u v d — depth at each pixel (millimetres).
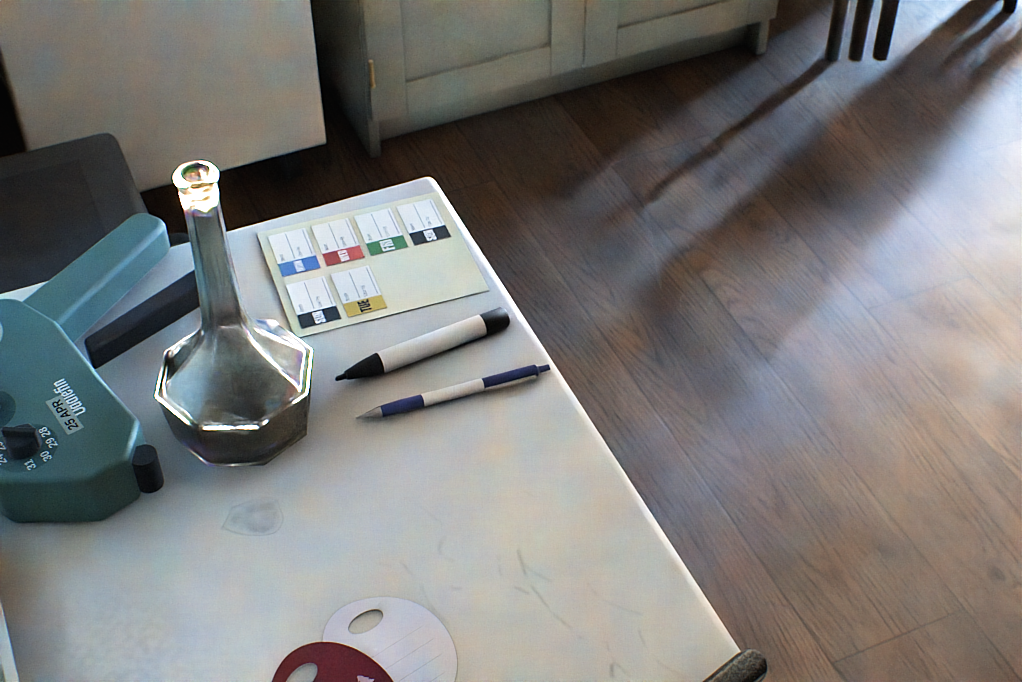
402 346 1022
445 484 953
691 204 2314
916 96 2520
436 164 2391
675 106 2503
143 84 2071
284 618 879
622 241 2251
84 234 1616
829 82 2551
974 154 2402
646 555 911
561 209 2307
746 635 1737
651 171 2375
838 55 2587
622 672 851
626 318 2128
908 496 1887
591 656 858
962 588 1784
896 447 1947
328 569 904
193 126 2153
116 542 920
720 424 1978
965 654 1716
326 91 2540
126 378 1023
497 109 2499
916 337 2096
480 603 886
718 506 1877
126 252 1063
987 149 2412
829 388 2025
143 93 2081
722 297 2159
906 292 2164
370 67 2250
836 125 2461
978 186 2342
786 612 1760
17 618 880
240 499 945
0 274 1569
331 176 2370
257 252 1118
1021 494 1888
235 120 2176
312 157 2406
